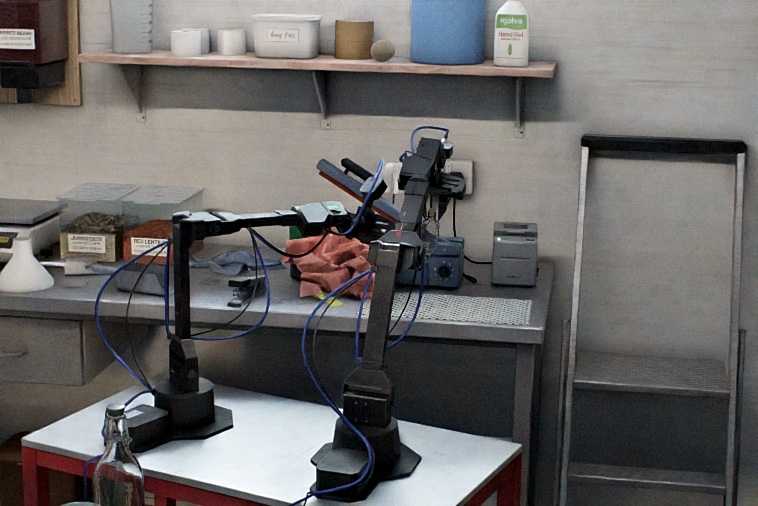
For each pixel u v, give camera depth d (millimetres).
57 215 3595
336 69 3279
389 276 2607
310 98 3533
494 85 3439
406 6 3433
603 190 3452
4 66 3370
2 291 3135
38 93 3645
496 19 3218
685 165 3400
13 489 3379
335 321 2982
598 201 3461
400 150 3522
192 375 2728
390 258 2615
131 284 3127
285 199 3609
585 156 3382
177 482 2524
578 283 3346
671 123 3383
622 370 3378
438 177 2918
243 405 2901
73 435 2713
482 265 3455
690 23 3319
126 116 3635
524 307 3058
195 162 3630
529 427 2992
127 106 3628
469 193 3479
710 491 3219
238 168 3612
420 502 2417
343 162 3199
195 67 3569
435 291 3193
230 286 3032
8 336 3180
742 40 3306
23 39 3414
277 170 3594
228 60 3322
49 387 3866
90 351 3211
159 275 3191
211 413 2764
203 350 3753
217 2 3518
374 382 2560
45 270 3195
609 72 3381
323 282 3124
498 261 3226
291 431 2753
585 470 3298
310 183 3586
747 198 3392
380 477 2503
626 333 3528
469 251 3552
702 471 3578
